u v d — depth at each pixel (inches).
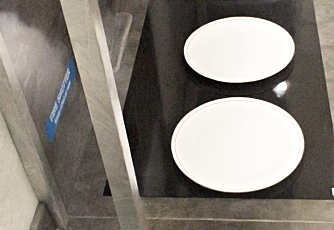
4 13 31.83
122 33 59.54
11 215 35.14
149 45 57.22
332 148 44.36
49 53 38.96
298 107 48.22
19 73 33.87
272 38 55.24
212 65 53.25
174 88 51.79
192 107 49.61
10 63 31.95
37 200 39.45
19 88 33.18
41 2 37.51
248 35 56.23
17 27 33.61
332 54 53.28
